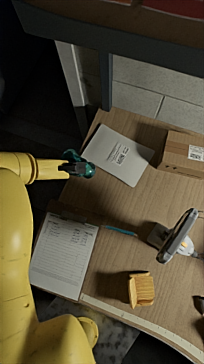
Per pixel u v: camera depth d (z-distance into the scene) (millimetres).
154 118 877
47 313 835
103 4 291
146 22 278
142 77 688
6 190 320
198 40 264
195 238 746
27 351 258
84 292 728
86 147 854
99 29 270
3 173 334
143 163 818
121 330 800
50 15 280
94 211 796
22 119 1935
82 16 289
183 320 682
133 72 682
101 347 791
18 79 1925
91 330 771
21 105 1975
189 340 669
